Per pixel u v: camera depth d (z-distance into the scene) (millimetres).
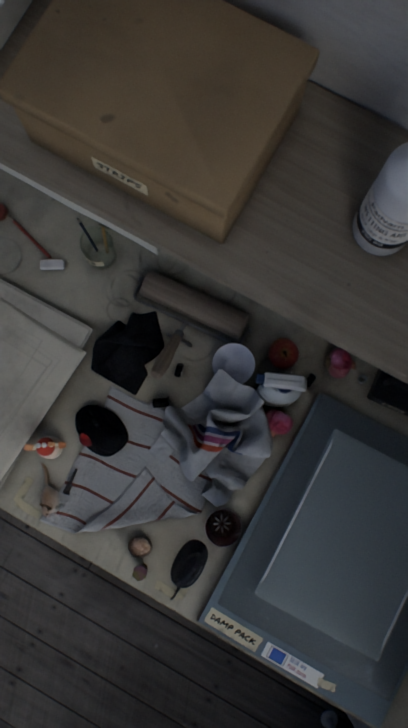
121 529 1300
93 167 692
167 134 611
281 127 670
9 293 1358
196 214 660
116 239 1395
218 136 611
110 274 1383
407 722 1244
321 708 2091
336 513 1274
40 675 2105
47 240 1395
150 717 2086
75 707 2090
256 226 707
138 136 611
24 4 735
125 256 1389
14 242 1394
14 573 2155
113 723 2083
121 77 620
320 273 698
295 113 709
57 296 1375
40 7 748
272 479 1308
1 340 1341
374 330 689
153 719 2085
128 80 620
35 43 626
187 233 705
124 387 1343
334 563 1259
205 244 703
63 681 2103
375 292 695
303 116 727
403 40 614
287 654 1246
